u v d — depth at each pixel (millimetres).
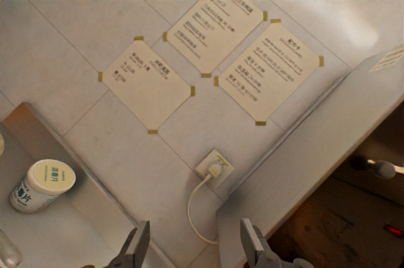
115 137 561
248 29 561
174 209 535
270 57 550
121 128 562
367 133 282
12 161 494
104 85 576
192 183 537
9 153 505
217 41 564
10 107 589
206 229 525
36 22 607
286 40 551
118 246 514
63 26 600
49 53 596
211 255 519
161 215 535
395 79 325
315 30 551
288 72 544
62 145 548
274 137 534
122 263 105
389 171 243
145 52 575
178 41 571
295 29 554
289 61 546
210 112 550
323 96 512
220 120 547
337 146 306
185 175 540
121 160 555
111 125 565
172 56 570
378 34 539
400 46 401
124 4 594
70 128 572
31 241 391
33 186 405
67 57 591
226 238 354
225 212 444
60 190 437
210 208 529
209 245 521
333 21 550
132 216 540
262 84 546
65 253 423
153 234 533
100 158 559
